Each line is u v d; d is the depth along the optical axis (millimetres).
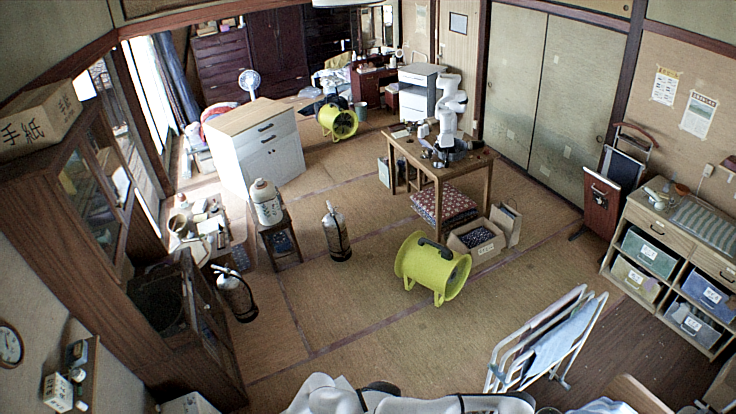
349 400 895
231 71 5112
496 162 4158
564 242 3079
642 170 2499
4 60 846
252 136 3134
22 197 707
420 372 2060
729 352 2052
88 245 904
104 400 931
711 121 2100
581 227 3135
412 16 4777
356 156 4182
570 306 1412
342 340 2215
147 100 3550
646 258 2330
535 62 3353
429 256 2393
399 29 5160
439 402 854
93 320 998
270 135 3320
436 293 2377
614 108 2741
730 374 1605
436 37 4462
